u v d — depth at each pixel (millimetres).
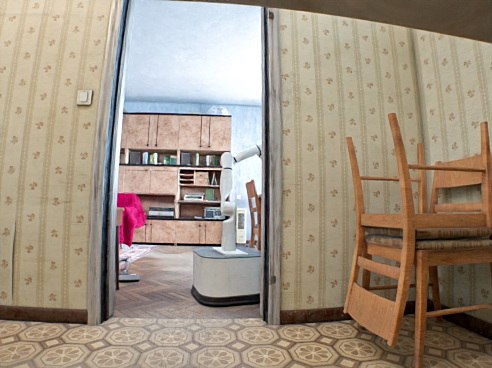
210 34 3075
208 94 4789
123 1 1452
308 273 1402
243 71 3956
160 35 3078
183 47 3338
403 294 910
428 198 1508
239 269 1679
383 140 1520
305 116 1485
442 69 1390
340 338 1172
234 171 5125
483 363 887
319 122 1490
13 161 1309
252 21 2834
